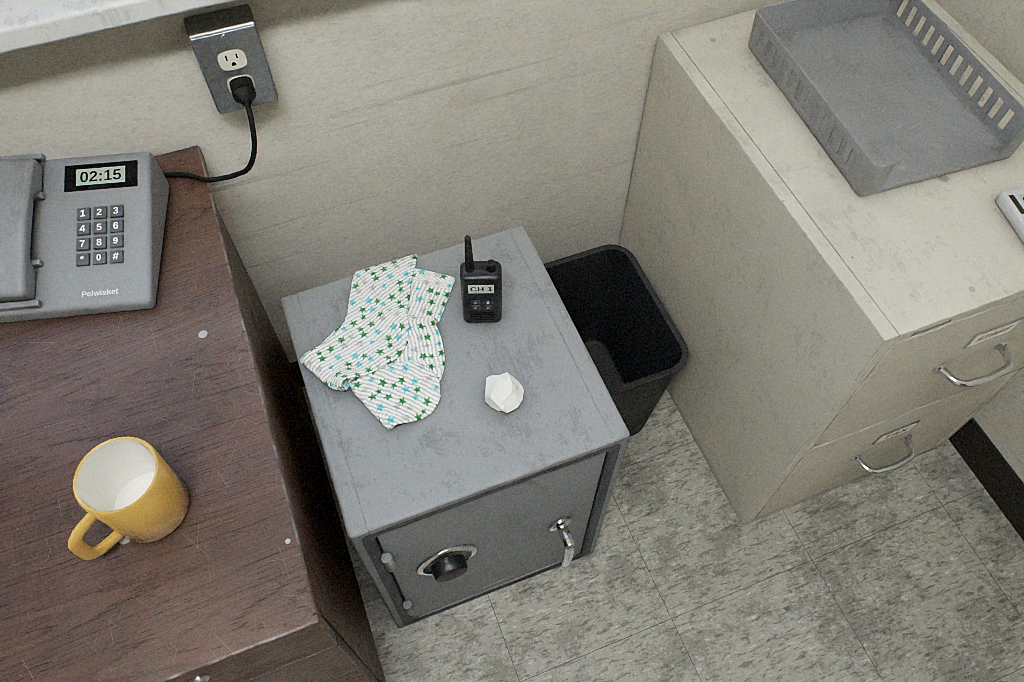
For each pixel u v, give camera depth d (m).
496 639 1.478
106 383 0.934
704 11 1.298
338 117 1.199
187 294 1.000
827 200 1.107
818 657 1.462
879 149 1.152
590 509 1.320
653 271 1.613
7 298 0.947
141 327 0.975
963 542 1.573
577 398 1.125
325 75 1.130
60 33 0.878
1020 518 1.563
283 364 1.452
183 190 1.090
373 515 1.036
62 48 0.962
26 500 0.859
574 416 1.110
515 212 1.541
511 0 1.143
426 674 1.447
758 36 1.234
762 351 1.290
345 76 1.144
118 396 0.925
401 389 1.118
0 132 1.020
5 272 0.940
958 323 1.039
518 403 1.099
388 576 1.204
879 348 1.005
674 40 1.284
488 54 1.207
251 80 1.037
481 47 1.191
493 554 1.324
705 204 1.317
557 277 1.578
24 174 0.970
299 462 1.183
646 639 1.478
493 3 1.136
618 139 1.478
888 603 1.512
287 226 1.345
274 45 1.063
